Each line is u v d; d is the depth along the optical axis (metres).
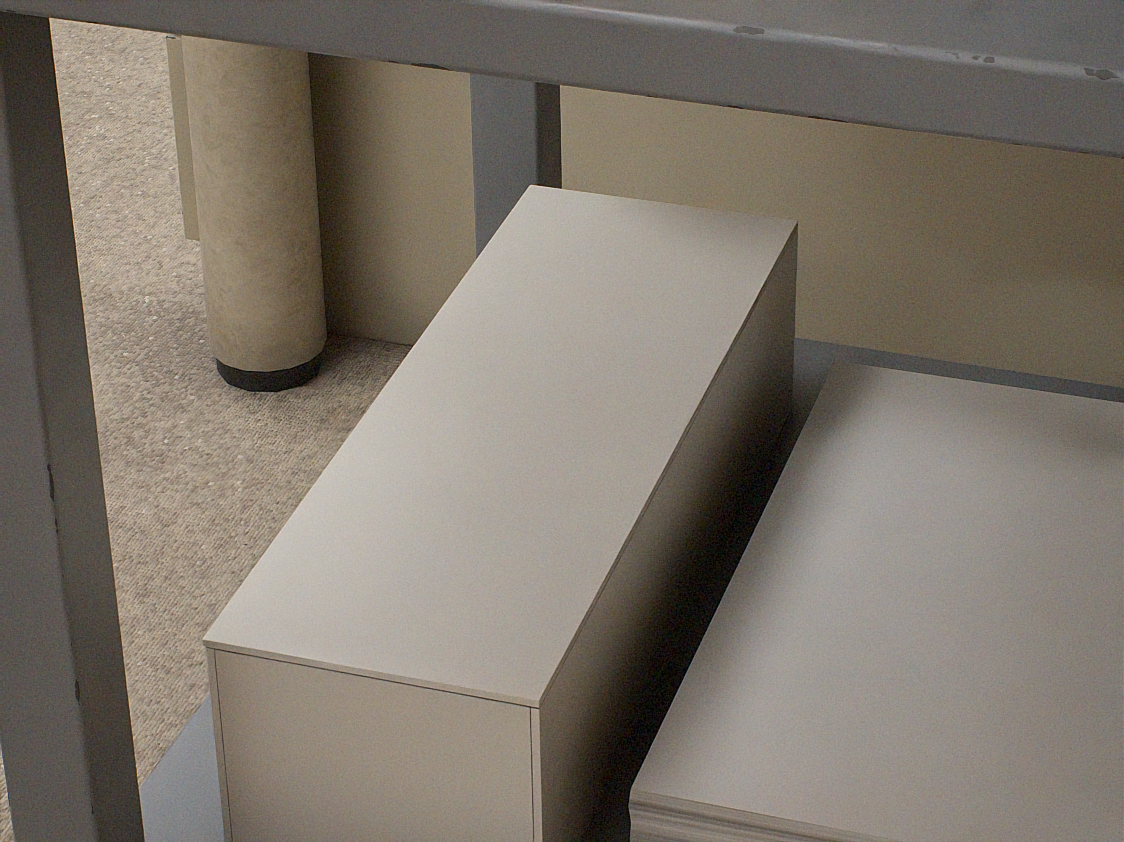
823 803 0.904
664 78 0.690
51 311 0.802
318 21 0.714
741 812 0.902
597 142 1.412
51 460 0.817
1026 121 0.665
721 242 1.126
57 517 0.826
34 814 0.889
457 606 0.921
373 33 0.710
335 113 1.453
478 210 1.220
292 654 0.900
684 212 1.148
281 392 1.473
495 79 1.185
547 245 1.126
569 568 0.938
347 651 0.901
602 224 1.141
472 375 1.043
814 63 0.675
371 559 0.944
